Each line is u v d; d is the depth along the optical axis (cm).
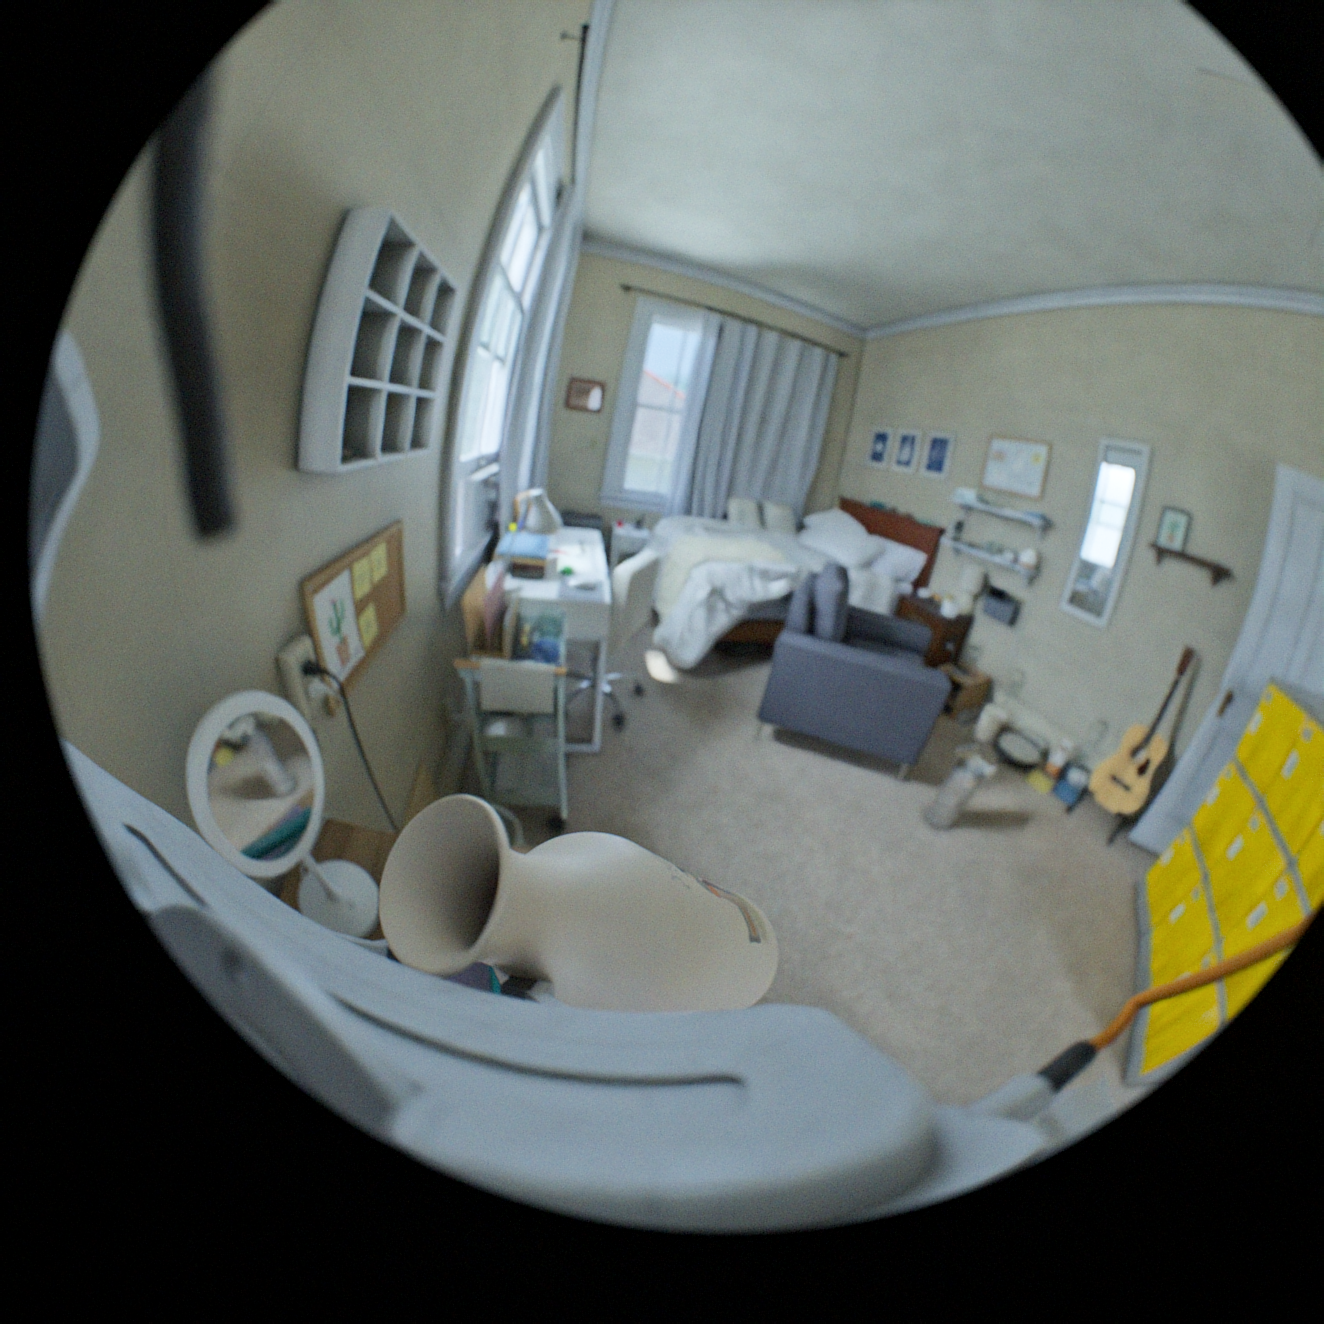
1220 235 57.3
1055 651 204.7
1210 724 86.3
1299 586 53.6
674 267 333.9
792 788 163.5
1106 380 177.8
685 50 90.4
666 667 251.5
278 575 33.9
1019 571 240.5
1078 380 197.9
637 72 104.3
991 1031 39.9
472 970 22.0
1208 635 109.7
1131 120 44.7
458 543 149.1
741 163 175.8
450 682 127.6
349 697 52.9
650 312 339.5
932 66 74.0
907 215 189.7
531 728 118.8
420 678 95.4
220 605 21.3
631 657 254.0
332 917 17.2
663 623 246.7
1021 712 217.4
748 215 235.5
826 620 190.5
